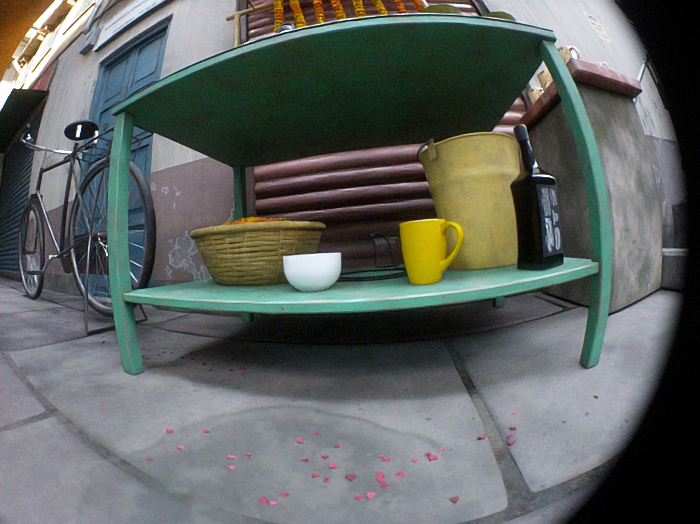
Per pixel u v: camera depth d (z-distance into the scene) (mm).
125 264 580
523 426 184
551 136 572
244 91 597
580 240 470
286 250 637
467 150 472
